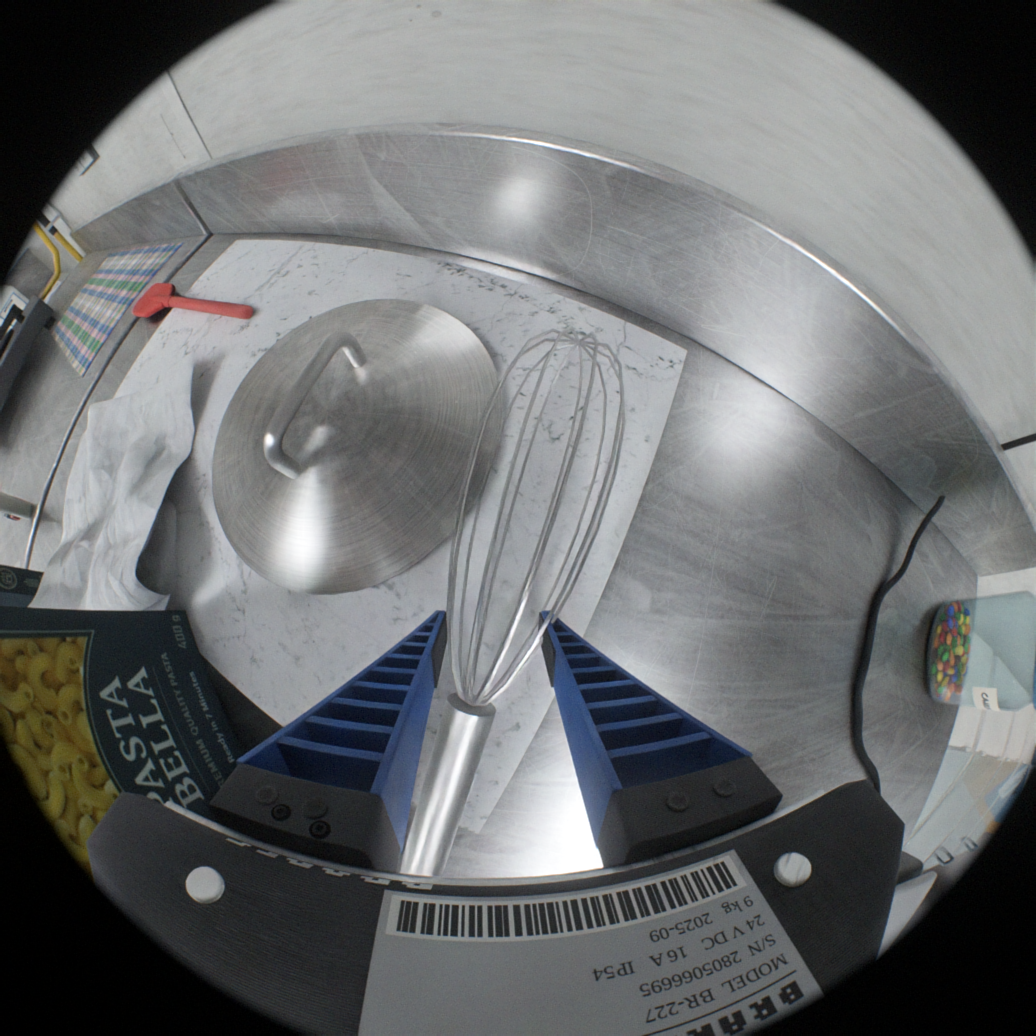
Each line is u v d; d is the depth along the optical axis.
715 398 0.194
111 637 0.084
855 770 0.137
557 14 0.053
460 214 0.178
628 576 0.167
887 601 0.167
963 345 0.088
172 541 0.152
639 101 0.092
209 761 0.104
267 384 0.168
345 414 0.162
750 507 0.178
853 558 0.174
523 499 0.171
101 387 0.186
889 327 0.106
